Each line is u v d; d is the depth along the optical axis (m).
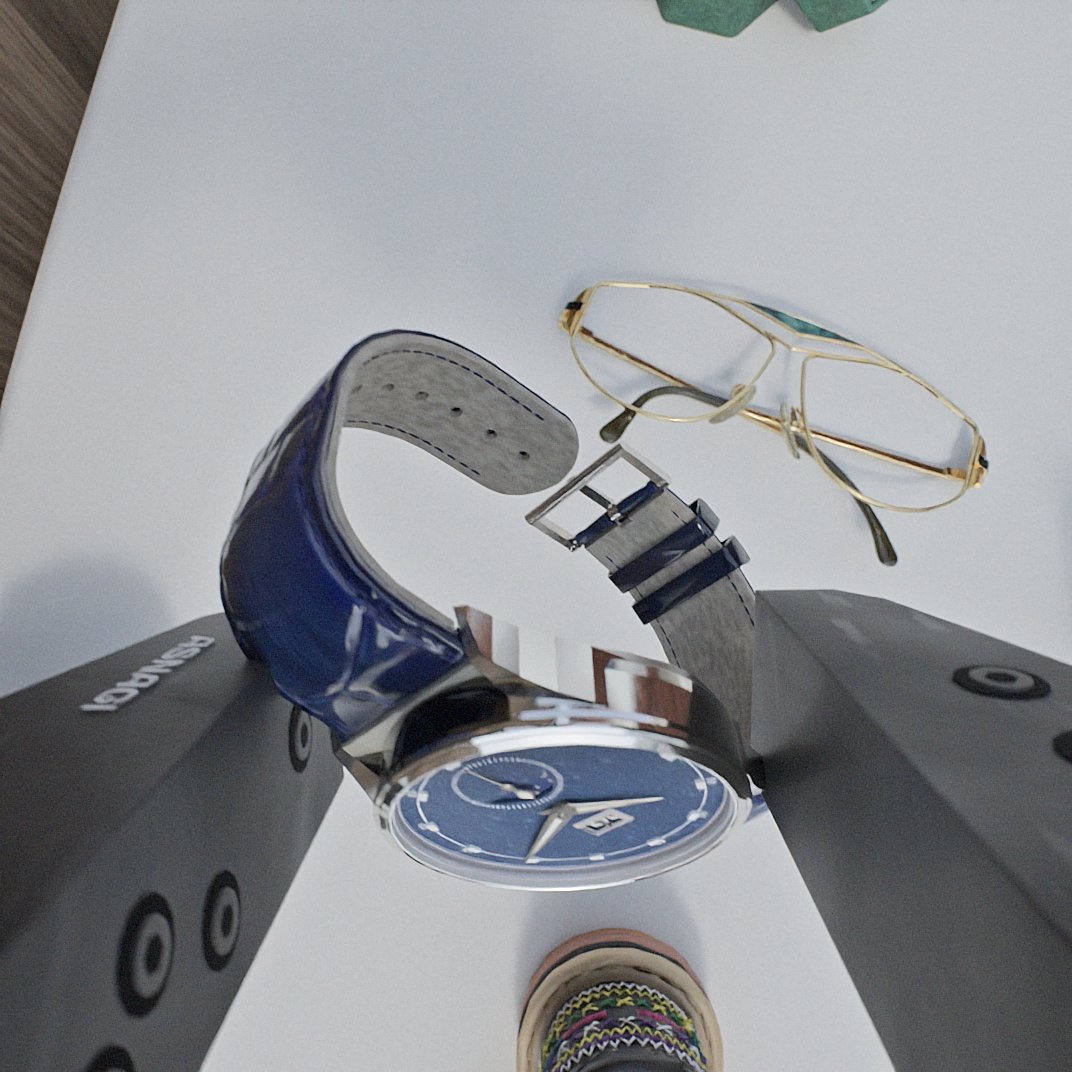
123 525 0.290
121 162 0.305
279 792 0.089
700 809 0.098
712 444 0.286
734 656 0.138
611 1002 0.227
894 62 0.300
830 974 0.265
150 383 0.295
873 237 0.292
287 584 0.081
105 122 0.307
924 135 0.296
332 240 0.299
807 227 0.294
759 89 0.300
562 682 0.081
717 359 0.289
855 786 0.072
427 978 0.269
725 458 0.285
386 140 0.302
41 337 0.298
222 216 0.301
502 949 0.270
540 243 0.296
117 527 0.290
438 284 0.295
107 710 0.076
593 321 0.292
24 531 0.291
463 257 0.296
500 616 0.282
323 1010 0.269
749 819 0.114
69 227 0.303
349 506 0.288
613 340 0.291
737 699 0.134
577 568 0.283
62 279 0.301
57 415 0.295
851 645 0.087
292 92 0.306
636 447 0.287
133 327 0.298
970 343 0.287
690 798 0.095
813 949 0.266
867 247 0.292
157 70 0.309
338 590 0.079
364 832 0.275
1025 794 0.056
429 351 0.110
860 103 0.298
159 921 0.059
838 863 0.077
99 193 0.304
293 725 0.094
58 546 0.289
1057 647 0.274
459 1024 0.267
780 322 0.275
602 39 0.304
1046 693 0.072
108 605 0.287
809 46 0.301
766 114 0.299
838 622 0.094
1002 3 0.301
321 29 0.309
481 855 0.107
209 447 0.292
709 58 0.302
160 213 0.302
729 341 0.290
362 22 0.308
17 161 0.402
